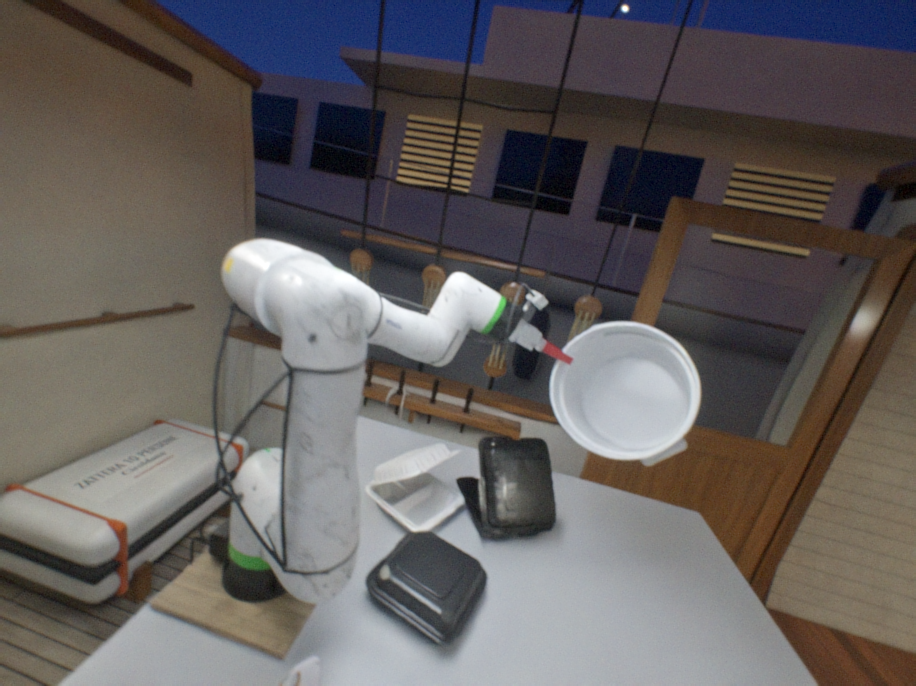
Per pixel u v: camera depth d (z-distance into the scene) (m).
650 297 1.662
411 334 0.790
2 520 1.345
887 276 1.530
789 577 2.090
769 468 1.781
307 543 0.519
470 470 1.271
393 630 0.712
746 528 1.863
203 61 1.826
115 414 1.820
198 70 1.812
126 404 1.863
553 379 0.930
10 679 1.198
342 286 0.432
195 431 1.979
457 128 1.716
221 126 2.011
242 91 2.089
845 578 2.048
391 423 2.324
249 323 2.610
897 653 1.988
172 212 1.857
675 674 0.738
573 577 0.919
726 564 1.074
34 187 1.328
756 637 0.858
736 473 1.806
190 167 1.893
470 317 0.876
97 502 1.439
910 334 1.783
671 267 1.623
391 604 0.718
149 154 1.684
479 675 0.666
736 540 1.884
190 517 1.712
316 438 0.482
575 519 1.133
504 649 0.719
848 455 1.973
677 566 1.027
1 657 1.246
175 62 1.698
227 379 2.491
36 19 1.233
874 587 2.028
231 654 0.622
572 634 0.776
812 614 2.079
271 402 2.463
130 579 1.476
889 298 1.581
